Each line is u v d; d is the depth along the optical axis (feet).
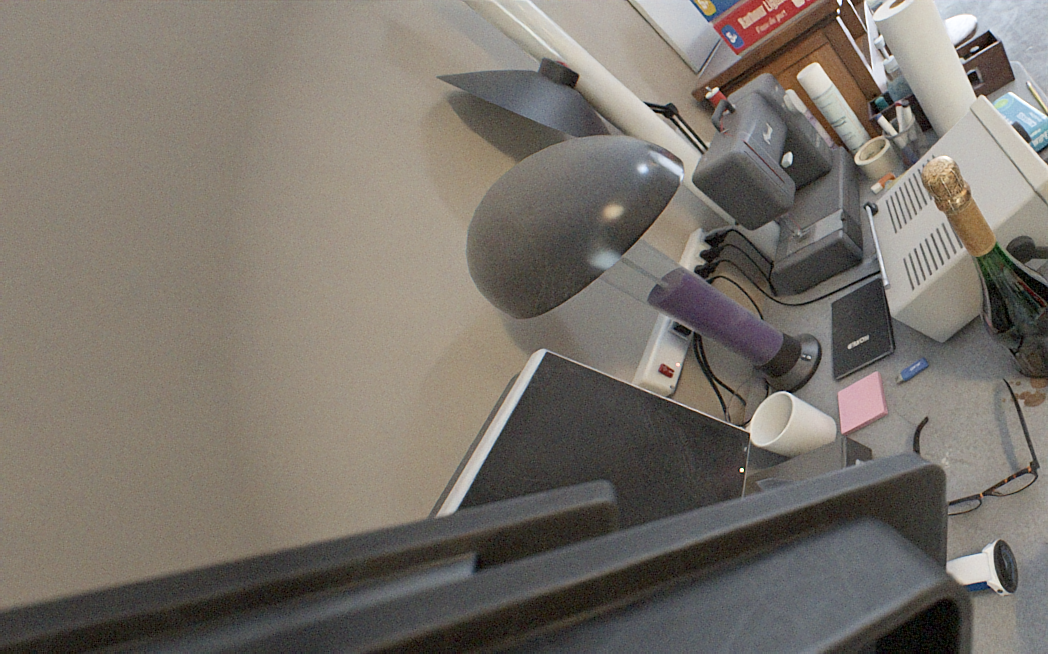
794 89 3.615
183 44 1.270
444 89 1.863
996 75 3.275
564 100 1.901
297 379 1.204
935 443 1.825
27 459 0.869
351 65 1.607
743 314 2.141
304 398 1.201
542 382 1.233
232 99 1.311
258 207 1.269
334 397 1.249
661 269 2.515
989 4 11.333
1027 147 1.735
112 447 0.947
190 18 1.303
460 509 0.973
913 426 1.922
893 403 2.045
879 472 0.208
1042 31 9.081
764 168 2.316
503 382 1.620
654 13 3.447
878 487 0.199
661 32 3.473
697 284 1.946
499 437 1.092
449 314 1.561
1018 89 3.221
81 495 0.899
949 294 1.862
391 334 1.407
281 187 1.326
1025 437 1.521
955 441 1.790
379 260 1.455
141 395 0.999
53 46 1.082
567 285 1.319
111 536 0.909
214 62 1.309
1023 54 8.861
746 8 3.069
